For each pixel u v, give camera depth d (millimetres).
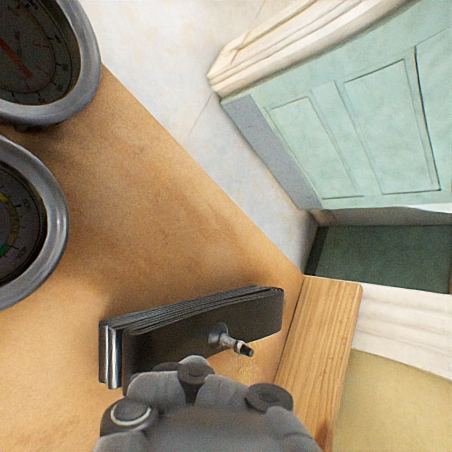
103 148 232
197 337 249
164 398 145
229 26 1604
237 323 284
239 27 1662
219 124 1553
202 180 307
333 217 2239
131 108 249
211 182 316
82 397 223
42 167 166
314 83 1224
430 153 1303
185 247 291
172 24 1337
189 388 147
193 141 1427
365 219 2103
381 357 378
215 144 1533
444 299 358
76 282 219
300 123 1436
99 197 230
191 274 297
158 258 269
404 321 372
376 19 1016
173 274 281
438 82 1059
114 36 1145
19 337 194
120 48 1162
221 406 138
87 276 224
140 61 1223
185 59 1390
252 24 1744
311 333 402
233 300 290
